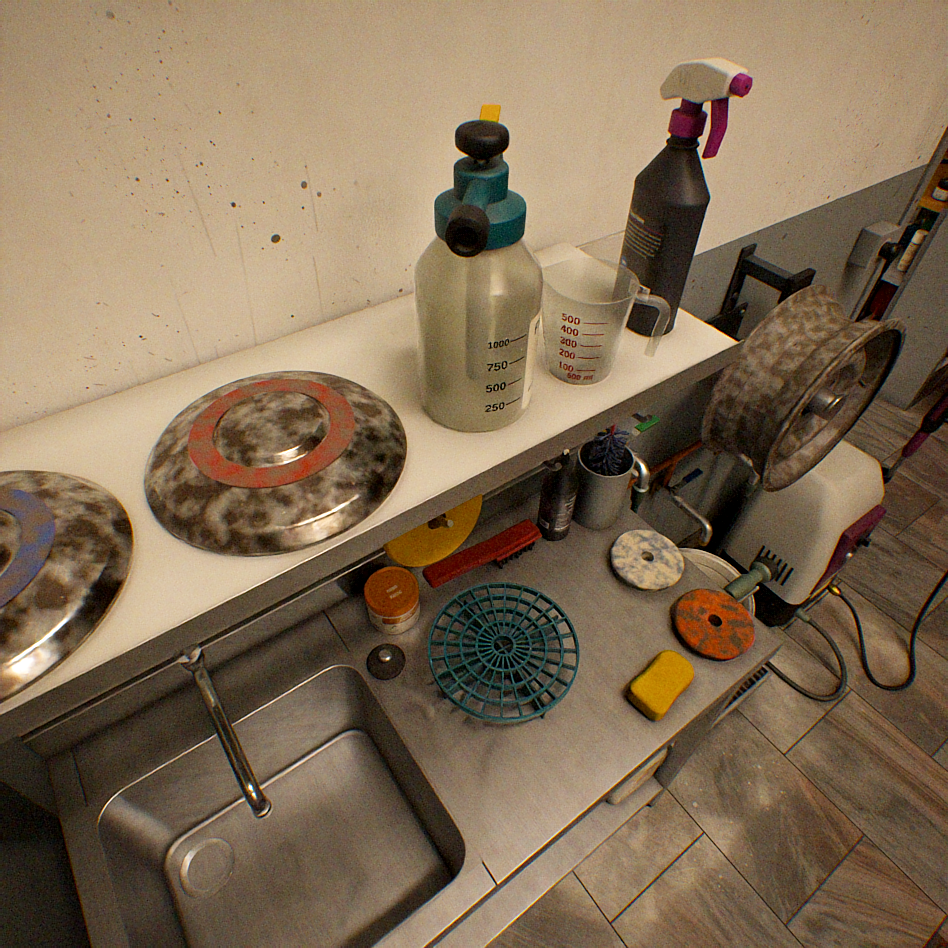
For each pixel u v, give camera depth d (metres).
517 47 0.695
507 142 0.472
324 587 1.061
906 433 2.780
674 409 1.476
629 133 0.869
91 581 0.470
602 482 1.138
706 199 0.635
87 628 0.457
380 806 1.086
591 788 0.904
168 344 0.665
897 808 1.713
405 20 0.610
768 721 1.873
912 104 1.274
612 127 0.845
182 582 0.496
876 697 1.931
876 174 1.364
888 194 1.457
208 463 0.537
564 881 1.581
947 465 2.644
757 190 1.135
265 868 1.019
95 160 0.532
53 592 0.455
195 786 0.992
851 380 1.259
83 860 0.832
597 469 1.256
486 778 0.911
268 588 0.498
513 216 0.496
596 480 1.140
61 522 0.493
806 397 1.082
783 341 1.147
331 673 1.037
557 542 1.213
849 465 1.753
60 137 0.509
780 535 1.848
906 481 2.575
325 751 1.148
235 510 0.513
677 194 0.629
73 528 0.493
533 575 1.158
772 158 1.102
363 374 0.685
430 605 1.111
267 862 1.025
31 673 0.431
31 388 0.611
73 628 0.451
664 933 1.511
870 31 1.049
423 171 0.719
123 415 0.632
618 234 0.974
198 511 0.516
